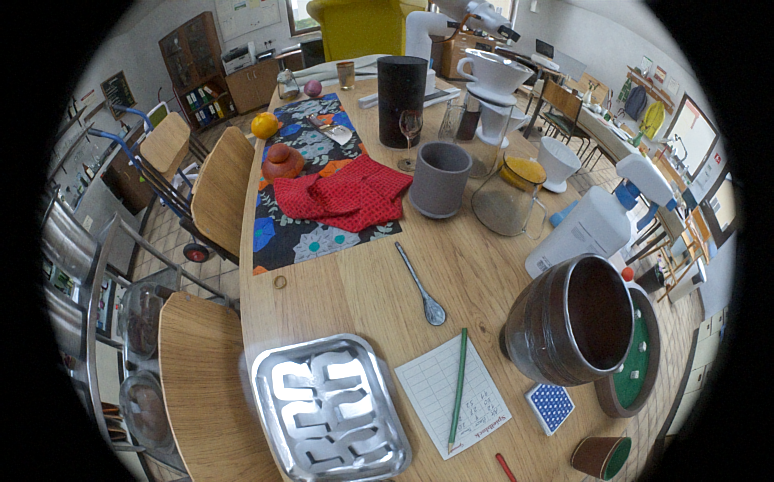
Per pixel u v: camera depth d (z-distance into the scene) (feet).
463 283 0.953
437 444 0.558
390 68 0.973
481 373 0.714
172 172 2.203
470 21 0.756
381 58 1.070
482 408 0.630
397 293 0.932
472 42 7.457
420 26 1.277
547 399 0.583
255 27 5.130
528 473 0.399
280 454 0.473
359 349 0.772
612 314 0.417
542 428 0.527
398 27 3.369
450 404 0.653
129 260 3.070
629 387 0.465
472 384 0.692
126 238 3.040
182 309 0.727
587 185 5.144
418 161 0.905
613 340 0.365
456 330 0.837
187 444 0.307
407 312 0.885
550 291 0.444
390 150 1.495
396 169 1.375
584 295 0.562
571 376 0.324
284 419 0.581
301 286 0.942
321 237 1.085
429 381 0.711
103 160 2.176
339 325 0.851
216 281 3.385
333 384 0.685
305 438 0.566
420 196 1.018
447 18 1.217
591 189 0.550
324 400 0.671
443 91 2.001
